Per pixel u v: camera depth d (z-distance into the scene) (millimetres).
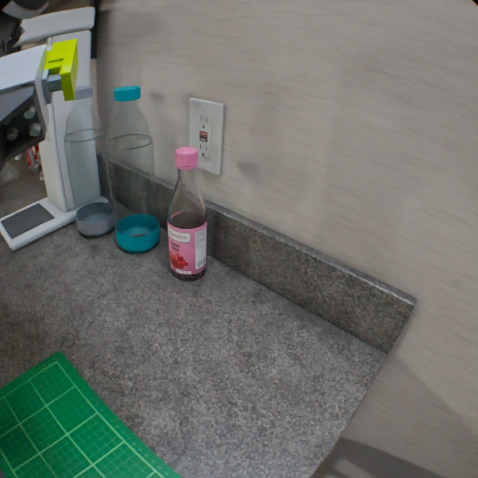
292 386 394
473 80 241
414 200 346
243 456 315
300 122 398
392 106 317
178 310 490
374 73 312
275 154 443
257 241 512
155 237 594
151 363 409
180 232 489
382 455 555
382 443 541
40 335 420
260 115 431
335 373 411
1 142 129
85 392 357
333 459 671
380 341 437
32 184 817
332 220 430
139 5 468
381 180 363
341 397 381
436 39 245
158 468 291
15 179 845
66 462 273
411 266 380
